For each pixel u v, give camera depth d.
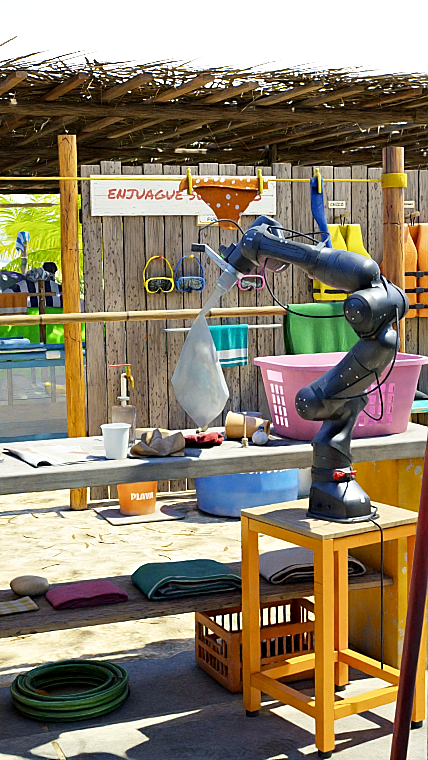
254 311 4.035
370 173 6.815
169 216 6.394
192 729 3.402
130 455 3.425
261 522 3.346
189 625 4.362
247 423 3.708
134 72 7.426
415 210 6.950
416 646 1.533
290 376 3.655
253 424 3.703
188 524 6.000
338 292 6.656
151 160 14.134
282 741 3.308
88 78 7.347
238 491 6.047
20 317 3.744
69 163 6.139
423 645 3.361
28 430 8.385
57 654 4.053
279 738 3.329
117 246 6.303
